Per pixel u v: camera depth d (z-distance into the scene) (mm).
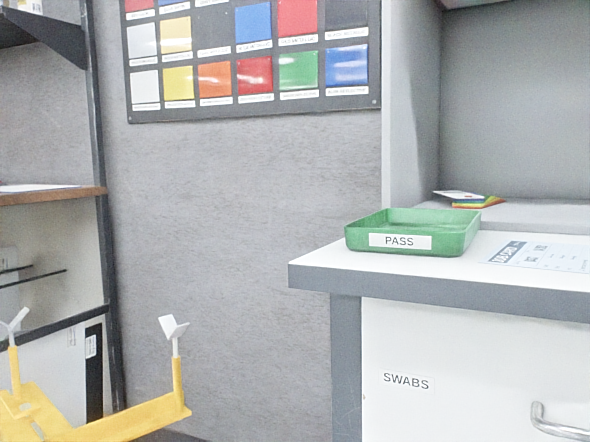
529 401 471
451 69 1044
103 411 1767
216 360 1536
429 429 521
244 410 1512
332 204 1284
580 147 956
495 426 489
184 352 1592
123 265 1665
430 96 975
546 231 671
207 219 1476
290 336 1399
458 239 525
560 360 454
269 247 1390
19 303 1908
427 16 924
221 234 1460
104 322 1700
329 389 1364
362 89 1193
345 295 556
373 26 1160
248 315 1456
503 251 561
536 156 993
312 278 525
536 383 466
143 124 1540
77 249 1712
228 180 1422
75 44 1504
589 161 953
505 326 472
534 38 966
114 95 1578
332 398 582
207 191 1462
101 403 1704
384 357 533
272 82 1298
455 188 1073
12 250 1760
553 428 426
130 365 1717
